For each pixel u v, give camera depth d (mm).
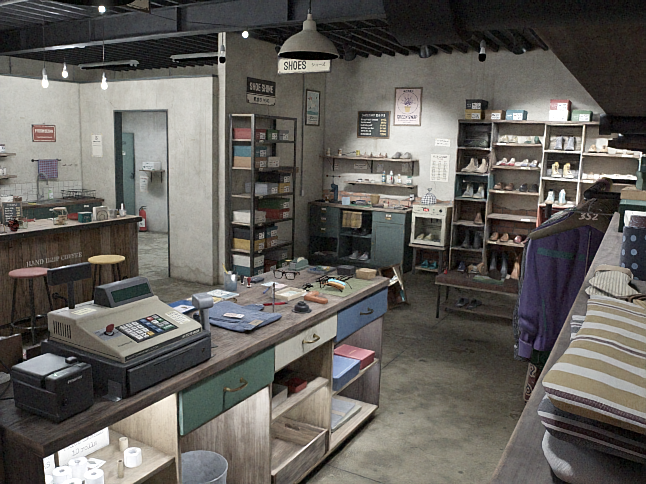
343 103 8187
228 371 2123
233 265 6766
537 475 332
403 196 7927
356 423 3321
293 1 4542
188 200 6715
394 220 7524
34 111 6894
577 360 354
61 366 1612
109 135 7240
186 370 1954
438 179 7642
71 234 5083
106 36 5638
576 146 6707
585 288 792
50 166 7082
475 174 7035
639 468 313
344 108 8191
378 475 2950
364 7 4253
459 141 7131
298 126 7777
